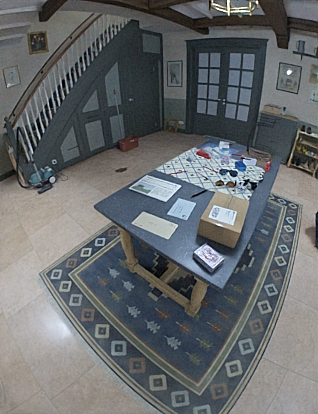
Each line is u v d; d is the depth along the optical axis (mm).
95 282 1433
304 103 2509
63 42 2764
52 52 2777
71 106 2854
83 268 1546
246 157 1441
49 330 1061
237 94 3436
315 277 1279
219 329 1080
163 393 750
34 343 954
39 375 762
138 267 1419
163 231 871
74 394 704
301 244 1619
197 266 706
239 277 1413
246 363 849
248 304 1206
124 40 2917
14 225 2021
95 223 2043
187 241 817
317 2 764
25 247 1730
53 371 811
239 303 1224
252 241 1723
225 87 3505
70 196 2514
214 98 3843
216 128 4229
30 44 2322
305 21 1300
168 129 5003
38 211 2251
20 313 1132
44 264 1566
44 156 2860
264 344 930
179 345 1014
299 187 2526
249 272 1440
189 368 879
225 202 863
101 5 1640
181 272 1503
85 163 3436
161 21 2576
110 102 3452
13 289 1305
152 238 840
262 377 744
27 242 1792
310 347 807
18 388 633
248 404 612
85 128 3298
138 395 743
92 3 1522
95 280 1449
